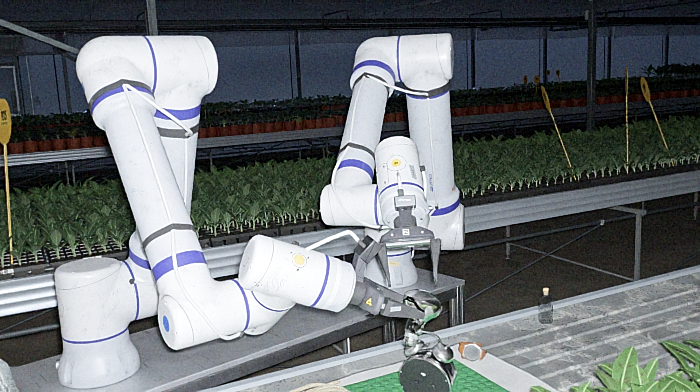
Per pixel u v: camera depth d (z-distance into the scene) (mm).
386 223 1452
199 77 1479
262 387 1607
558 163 4116
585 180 3902
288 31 17196
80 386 1631
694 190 4260
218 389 1560
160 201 1260
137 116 1294
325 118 10192
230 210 3143
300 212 3192
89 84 1353
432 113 1997
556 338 1822
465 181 3730
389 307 1225
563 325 1913
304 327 1965
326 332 1953
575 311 2013
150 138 1321
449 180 2144
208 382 1717
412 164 1468
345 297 1212
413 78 1952
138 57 1392
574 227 4135
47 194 3898
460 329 1852
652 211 4441
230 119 9862
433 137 2040
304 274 1180
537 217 3692
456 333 1848
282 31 17126
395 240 1395
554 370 1632
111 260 1711
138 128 1319
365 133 1731
